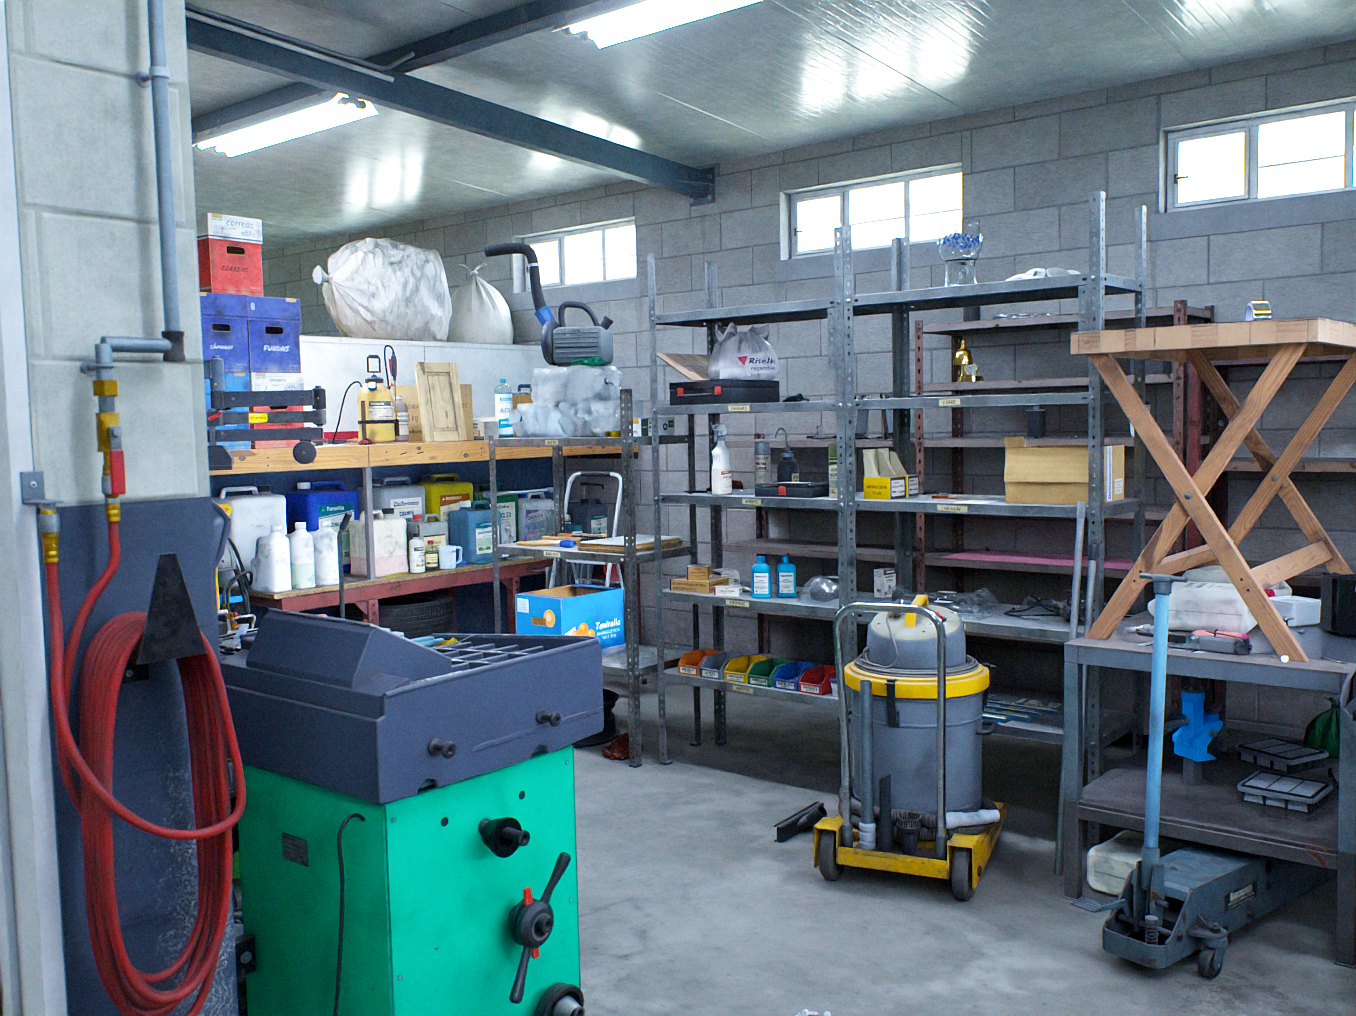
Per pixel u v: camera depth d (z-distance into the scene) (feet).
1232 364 14.873
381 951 7.459
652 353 15.681
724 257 21.429
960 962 10.103
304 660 7.770
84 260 5.468
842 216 20.185
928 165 18.783
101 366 5.358
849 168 19.679
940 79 16.825
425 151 21.176
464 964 7.878
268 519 18.255
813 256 20.232
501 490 22.412
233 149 19.652
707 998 9.579
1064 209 17.457
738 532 21.668
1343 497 15.417
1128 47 15.450
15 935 5.567
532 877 8.326
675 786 15.111
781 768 15.776
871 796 11.670
